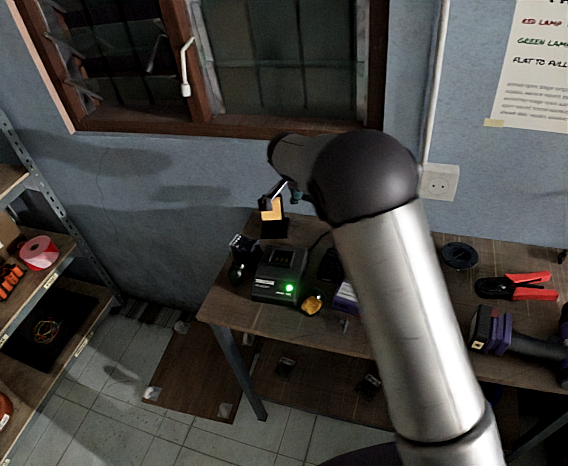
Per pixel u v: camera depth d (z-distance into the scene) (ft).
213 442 4.718
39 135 4.159
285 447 4.597
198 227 4.489
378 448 1.630
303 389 4.129
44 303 6.054
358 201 0.977
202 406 5.026
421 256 1.006
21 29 3.171
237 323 2.907
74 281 6.490
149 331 6.073
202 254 4.880
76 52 3.576
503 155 2.712
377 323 1.057
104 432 4.901
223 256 4.766
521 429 4.373
